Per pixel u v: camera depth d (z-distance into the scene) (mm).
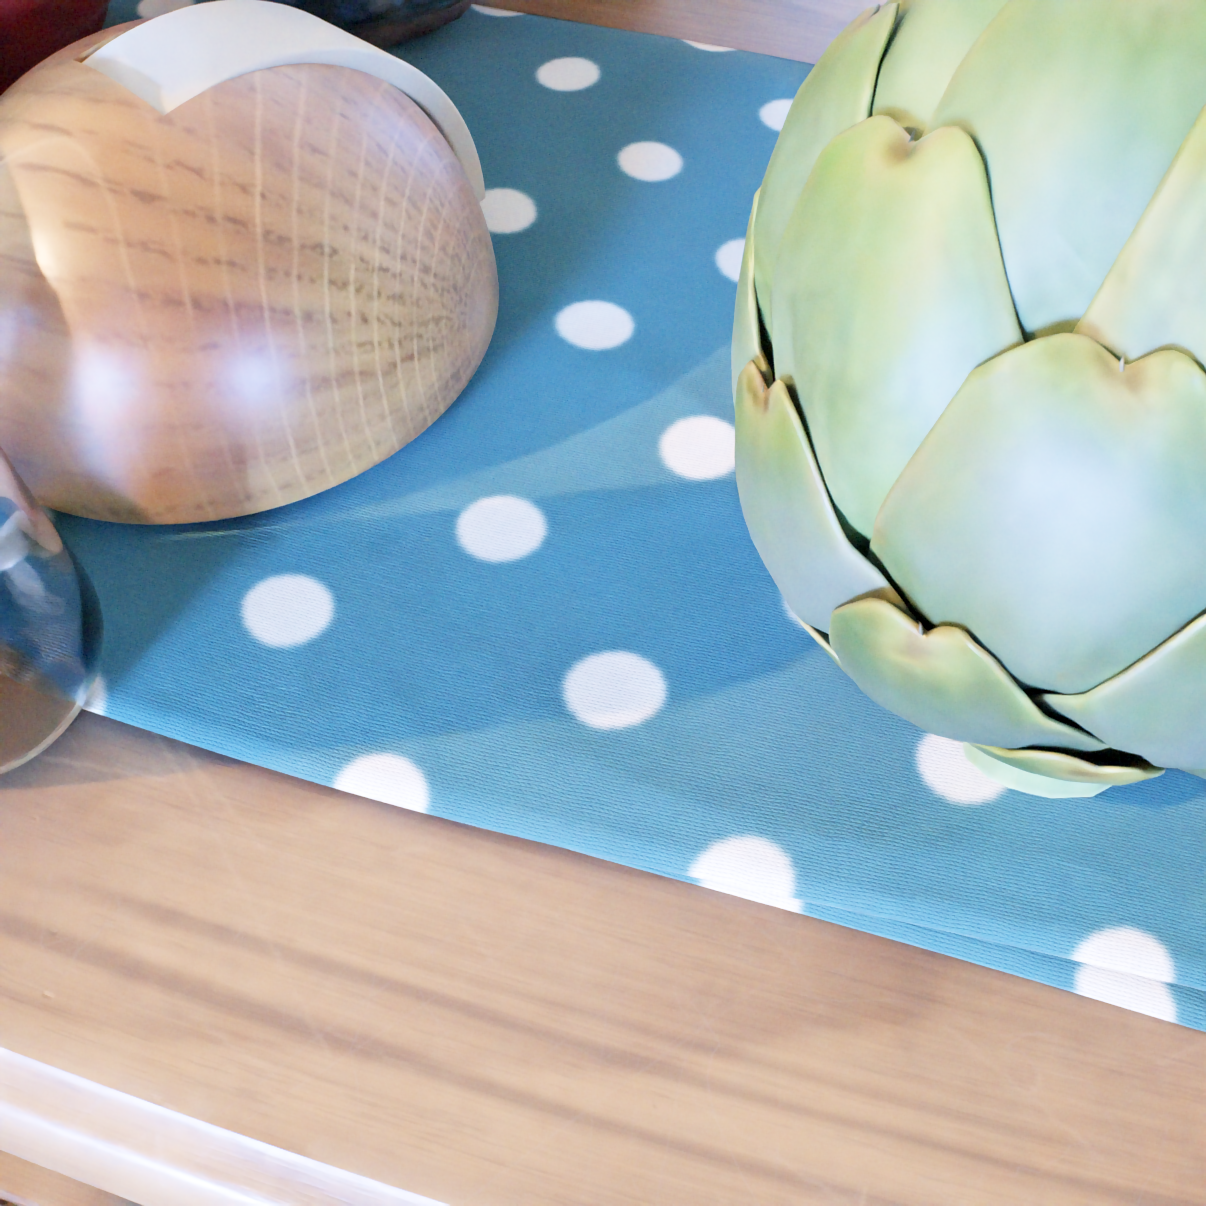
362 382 199
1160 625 125
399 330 201
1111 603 123
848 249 130
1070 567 123
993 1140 157
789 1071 161
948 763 185
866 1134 157
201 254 183
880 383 129
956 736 151
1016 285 122
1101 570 122
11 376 189
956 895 173
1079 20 116
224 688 188
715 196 259
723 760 184
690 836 177
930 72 128
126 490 196
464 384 219
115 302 183
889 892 173
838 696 191
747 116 276
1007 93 119
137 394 187
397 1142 154
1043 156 117
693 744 185
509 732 185
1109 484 119
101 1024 161
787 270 140
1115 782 151
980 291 122
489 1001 165
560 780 181
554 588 201
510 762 182
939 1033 164
